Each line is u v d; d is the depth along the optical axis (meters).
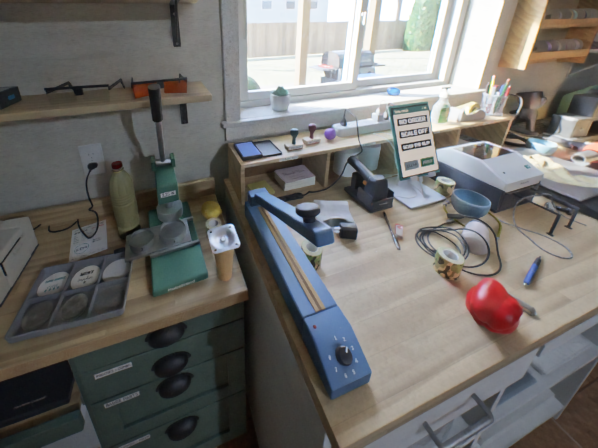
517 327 0.490
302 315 0.467
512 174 0.771
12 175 0.792
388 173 1.008
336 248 0.674
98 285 0.629
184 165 0.954
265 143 0.927
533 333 0.480
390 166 1.024
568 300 0.535
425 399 0.399
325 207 0.808
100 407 0.640
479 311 0.479
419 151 0.844
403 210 0.805
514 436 0.873
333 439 0.370
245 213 0.782
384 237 0.705
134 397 0.666
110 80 0.790
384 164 1.052
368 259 0.640
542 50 1.241
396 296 0.551
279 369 0.581
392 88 1.207
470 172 0.827
